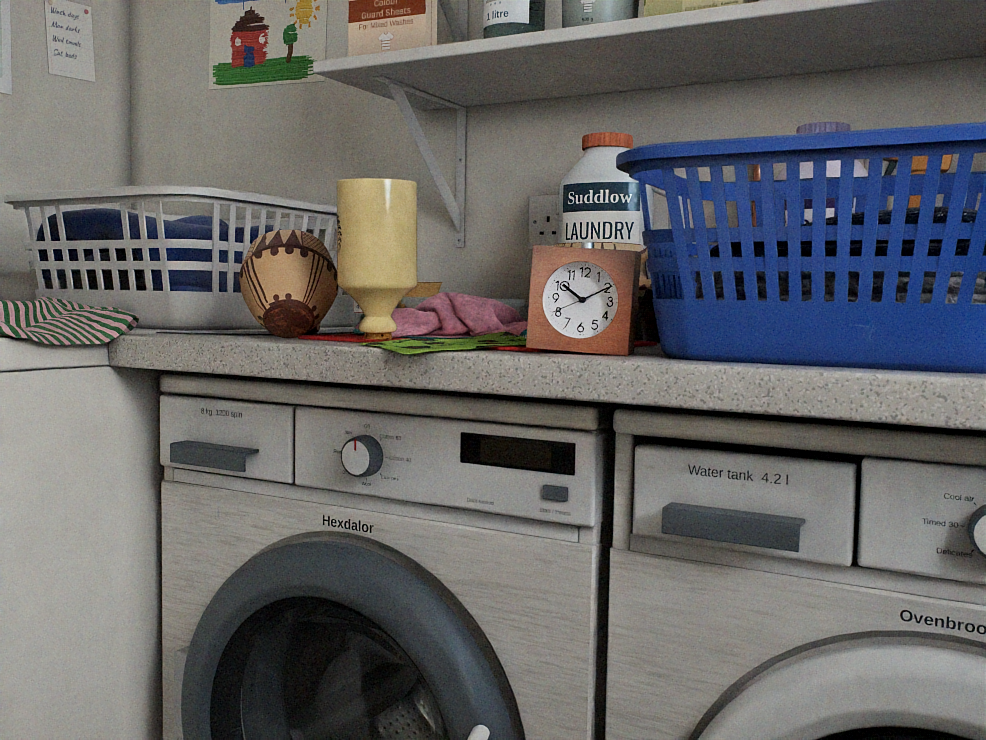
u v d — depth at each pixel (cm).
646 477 87.5
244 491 113.7
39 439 106.2
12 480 103.6
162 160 197.1
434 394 99.4
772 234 78.6
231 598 108.4
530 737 95.7
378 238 101.1
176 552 119.0
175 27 193.3
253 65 183.6
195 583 117.7
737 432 83.4
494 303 115.6
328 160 176.2
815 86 133.8
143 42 197.9
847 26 111.0
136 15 198.5
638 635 89.4
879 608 78.9
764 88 137.2
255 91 183.9
